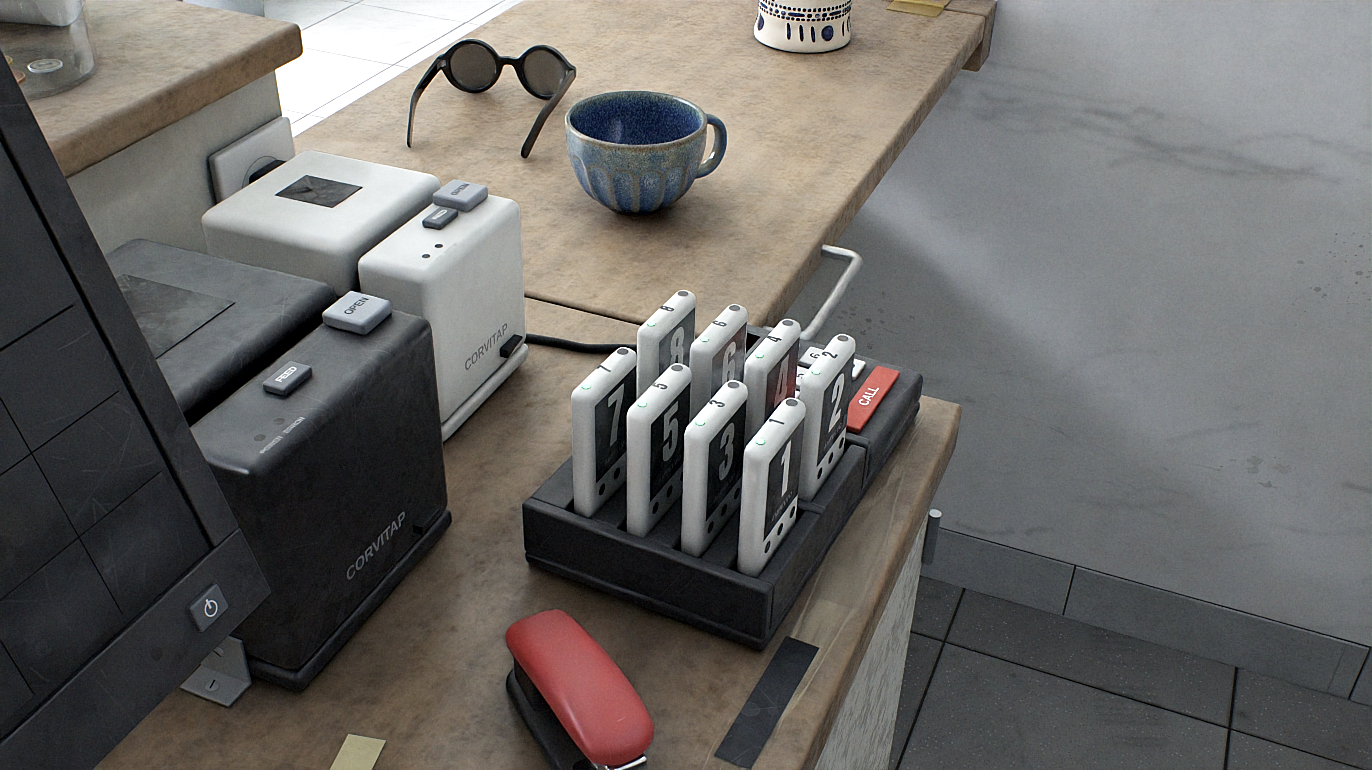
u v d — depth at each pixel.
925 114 1.353
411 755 0.637
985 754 1.796
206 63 0.878
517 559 0.753
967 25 1.513
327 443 0.627
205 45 0.905
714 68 1.385
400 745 0.642
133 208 0.881
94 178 0.843
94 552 0.475
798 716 0.663
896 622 0.921
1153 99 1.579
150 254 0.728
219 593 0.520
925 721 1.842
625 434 0.729
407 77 1.345
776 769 0.635
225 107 0.939
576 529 0.711
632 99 1.127
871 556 0.762
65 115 0.803
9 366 0.447
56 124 0.792
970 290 1.804
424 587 0.733
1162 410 1.782
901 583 0.895
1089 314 1.753
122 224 0.875
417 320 0.687
